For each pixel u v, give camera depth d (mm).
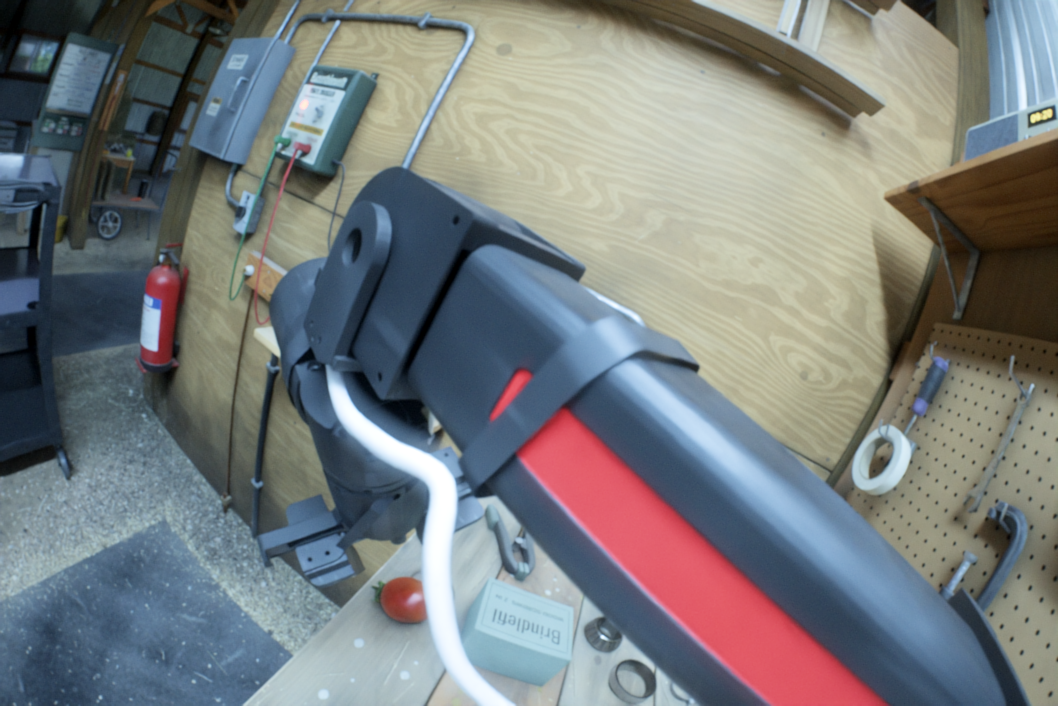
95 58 1192
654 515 68
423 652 352
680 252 699
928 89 473
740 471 60
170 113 4504
